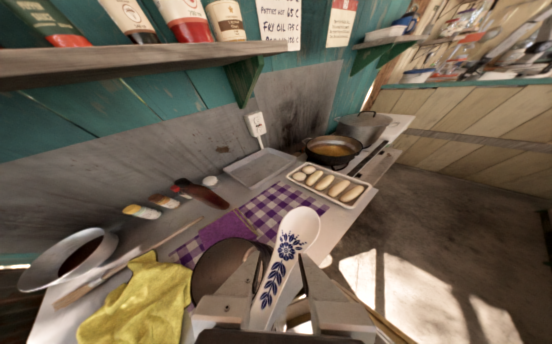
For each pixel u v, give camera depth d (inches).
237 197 19.32
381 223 42.04
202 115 16.35
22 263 13.95
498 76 66.55
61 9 7.86
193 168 20.09
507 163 40.50
